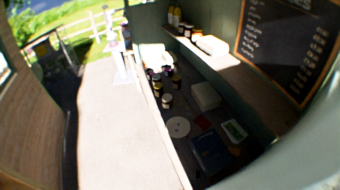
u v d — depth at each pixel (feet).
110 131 5.730
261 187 0.278
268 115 1.333
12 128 2.233
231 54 2.350
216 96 2.777
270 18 1.265
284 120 1.245
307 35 0.872
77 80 8.965
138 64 4.365
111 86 8.064
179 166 2.035
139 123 6.002
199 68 3.793
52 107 5.232
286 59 1.271
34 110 3.755
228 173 1.848
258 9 1.373
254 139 2.217
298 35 0.987
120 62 7.668
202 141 1.997
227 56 2.309
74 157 4.691
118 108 6.722
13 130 2.256
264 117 1.322
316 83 0.926
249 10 1.523
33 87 3.974
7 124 2.035
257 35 1.591
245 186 0.363
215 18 2.368
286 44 1.197
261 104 1.462
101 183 3.987
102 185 3.932
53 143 4.395
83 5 60.237
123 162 4.672
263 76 1.785
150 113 6.385
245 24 1.716
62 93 7.998
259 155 1.968
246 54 1.944
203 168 1.845
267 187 0.252
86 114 6.511
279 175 0.211
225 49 2.194
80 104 7.086
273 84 1.634
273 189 0.229
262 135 2.085
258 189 0.292
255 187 0.307
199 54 2.391
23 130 2.776
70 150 4.926
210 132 1.980
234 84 1.756
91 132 5.688
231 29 2.095
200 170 1.952
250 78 1.830
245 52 1.950
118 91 7.675
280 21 1.146
